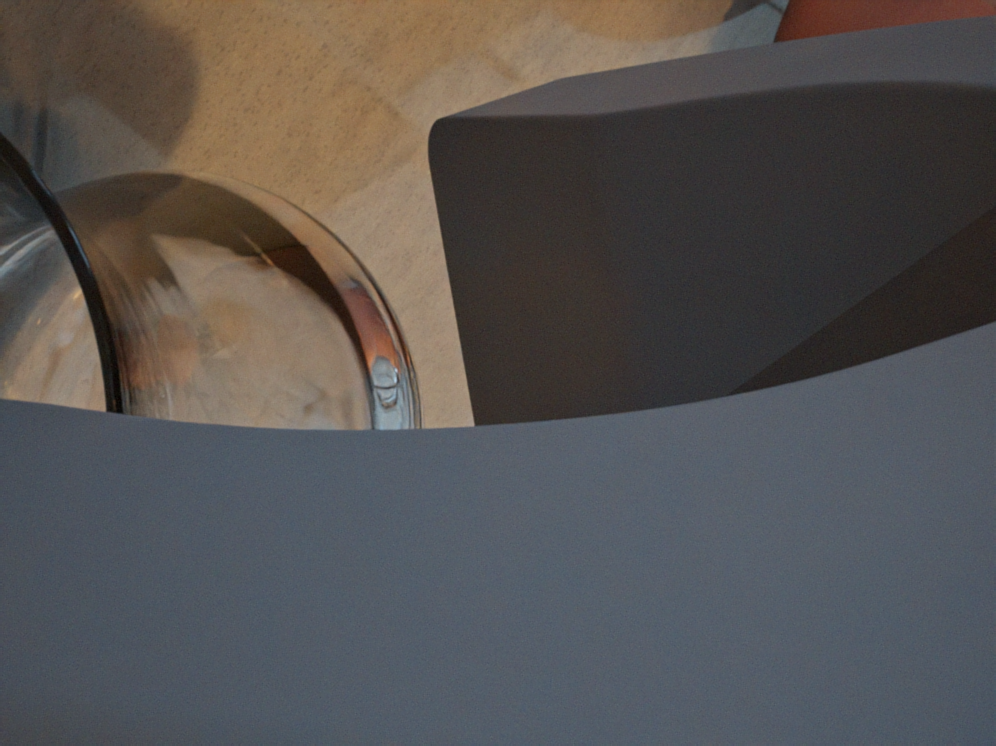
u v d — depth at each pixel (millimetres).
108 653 86
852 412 94
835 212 141
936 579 81
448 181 172
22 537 99
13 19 209
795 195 142
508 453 95
